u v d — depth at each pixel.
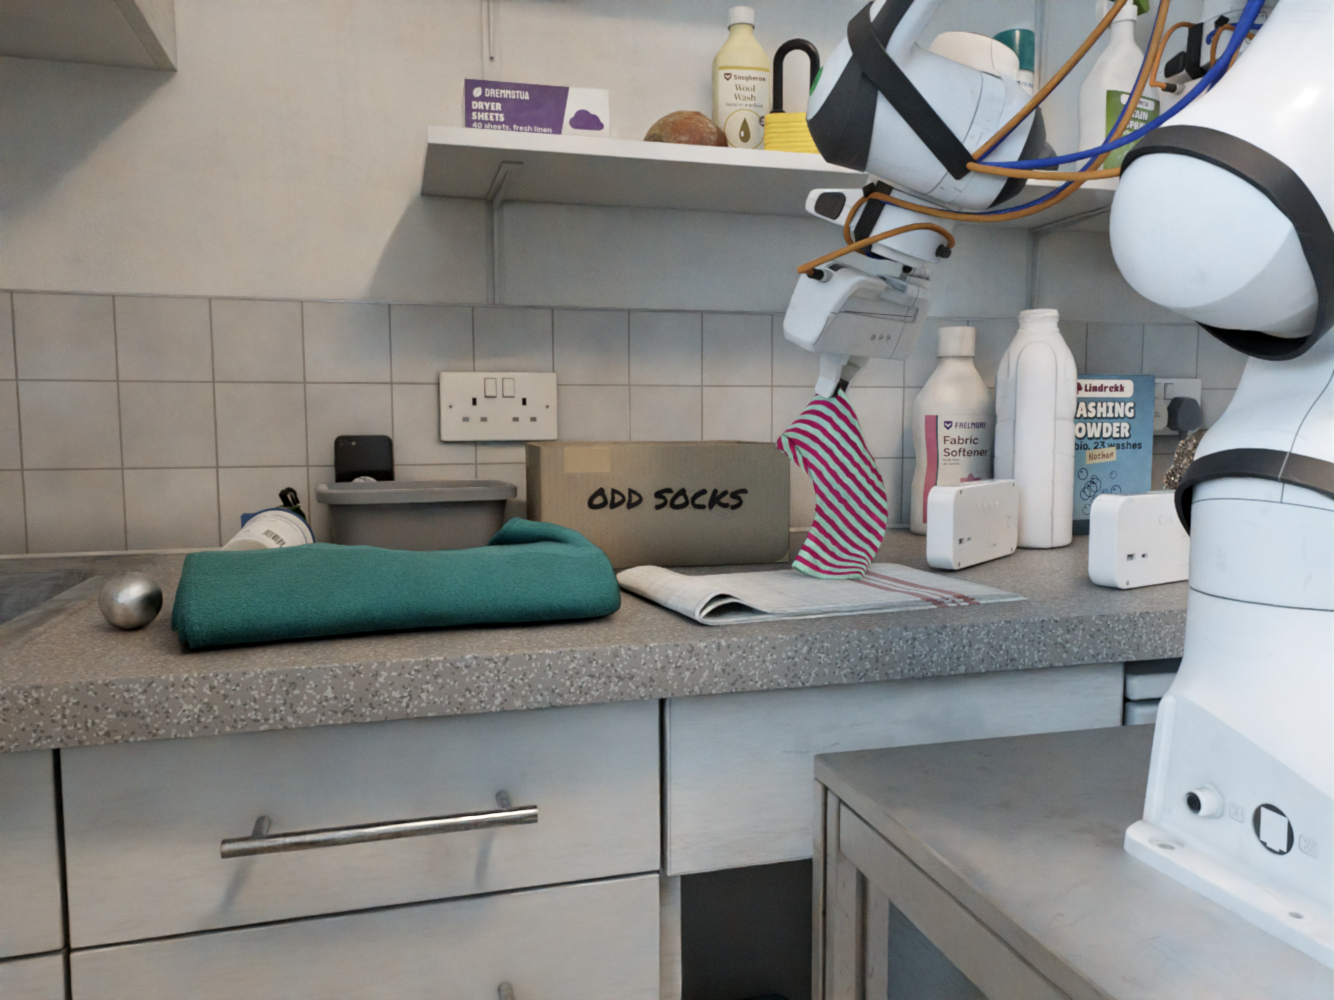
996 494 1.084
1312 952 0.435
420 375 1.227
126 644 0.697
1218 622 0.523
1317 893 0.458
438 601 0.723
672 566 1.050
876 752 0.700
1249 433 0.513
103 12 0.971
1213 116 0.451
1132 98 0.690
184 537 1.170
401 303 1.213
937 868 0.536
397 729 0.691
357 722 0.645
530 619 0.746
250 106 1.158
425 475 1.238
